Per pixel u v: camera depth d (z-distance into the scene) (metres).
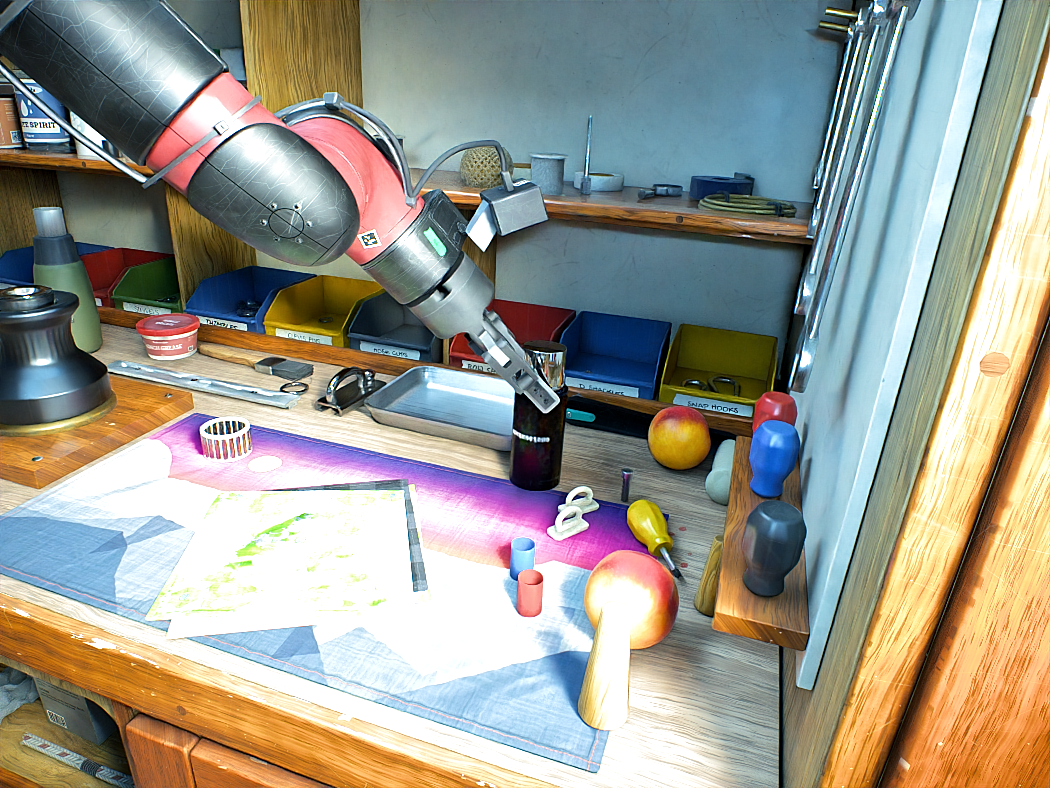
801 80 0.925
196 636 0.518
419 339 1.158
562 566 0.619
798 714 0.428
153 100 0.396
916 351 0.305
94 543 0.615
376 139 1.074
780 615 0.398
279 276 1.270
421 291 0.614
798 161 0.962
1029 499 0.251
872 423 0.330
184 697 0.472
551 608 0.567
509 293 1.175
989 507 0.266
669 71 0.973
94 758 0.820
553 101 1.039
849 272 0.479
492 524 0.674
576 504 0.697
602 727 0.455
